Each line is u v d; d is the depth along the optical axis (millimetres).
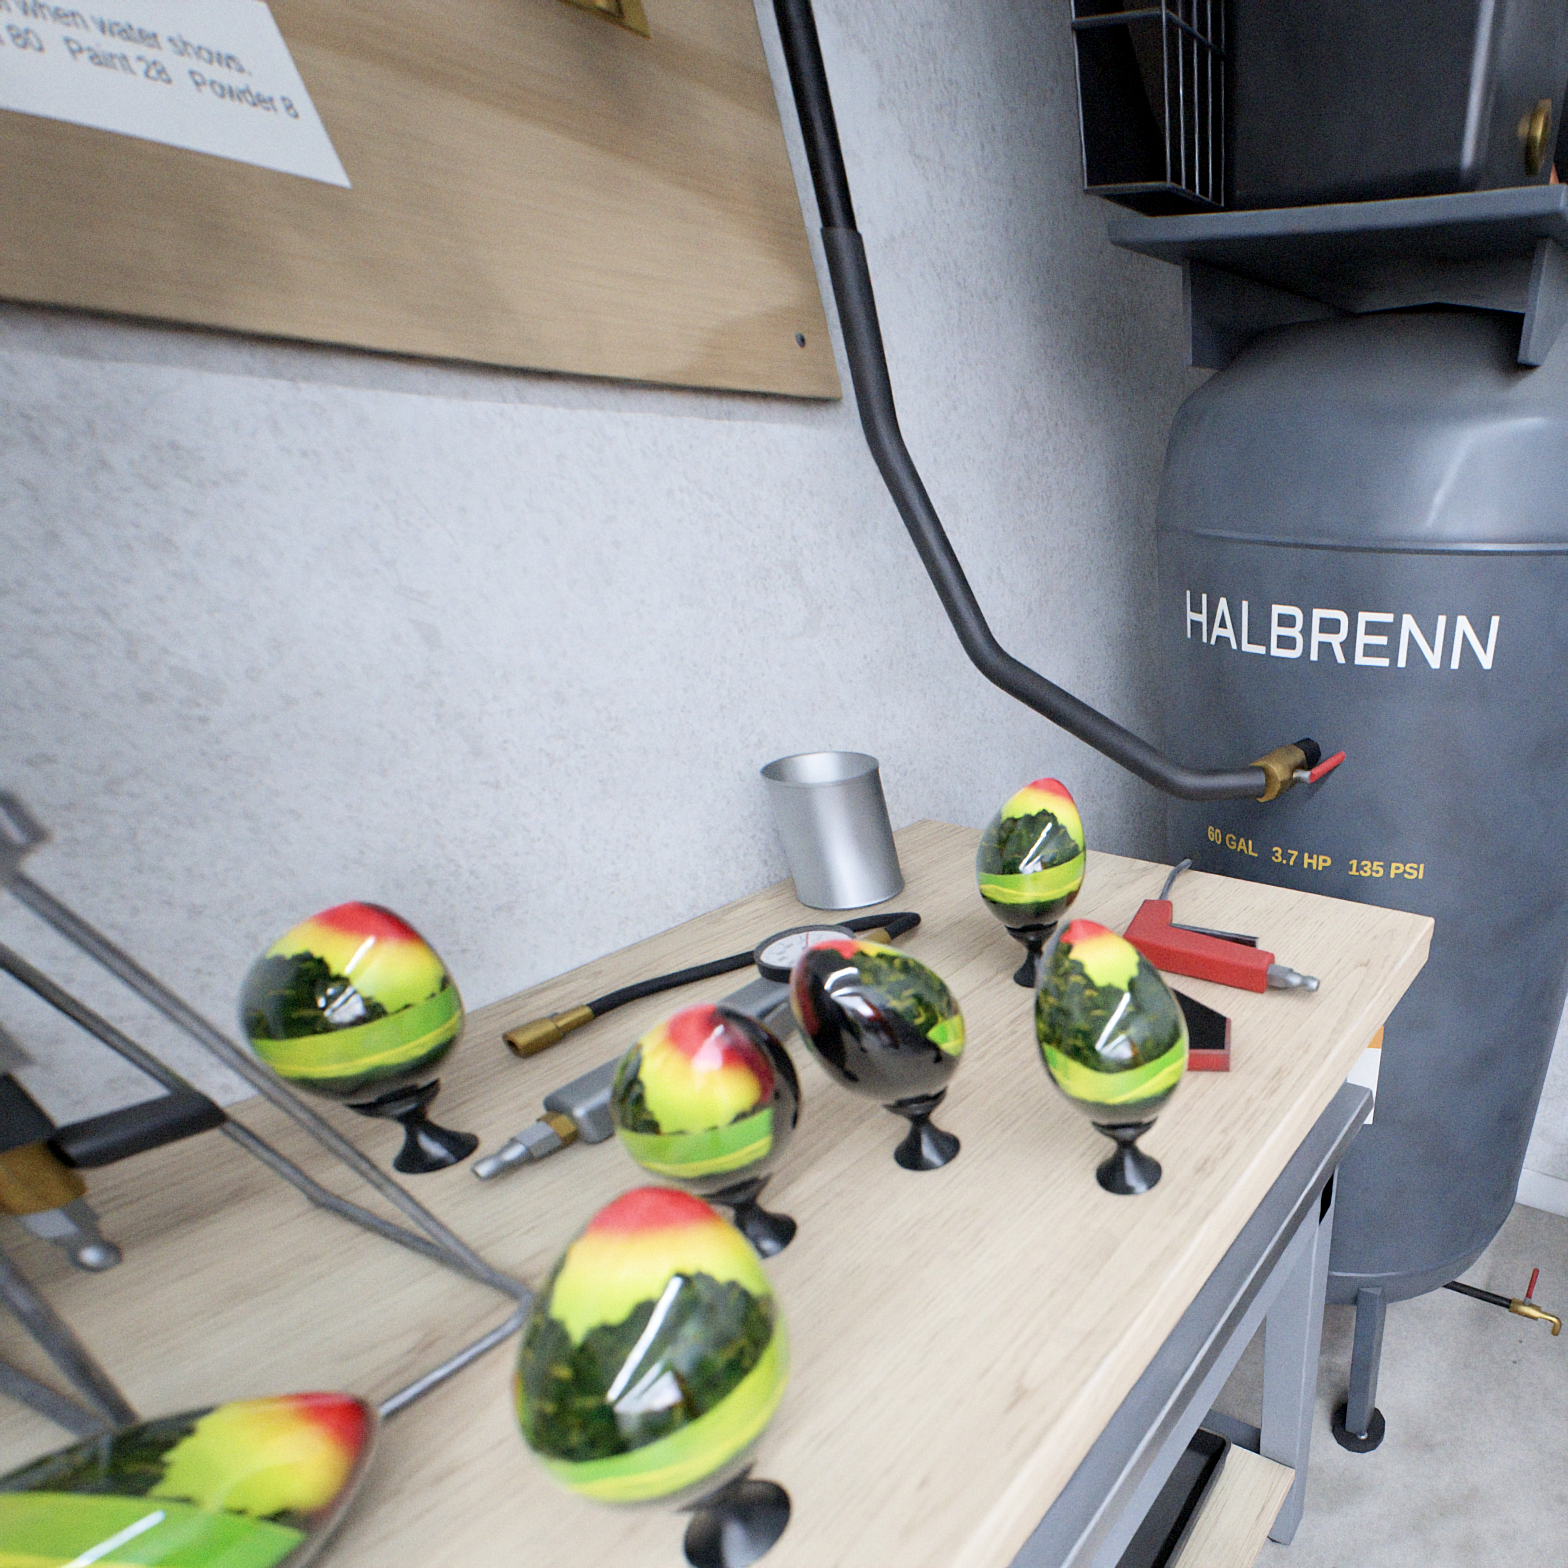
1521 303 904
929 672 859
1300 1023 594
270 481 466
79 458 421
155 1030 478
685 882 698
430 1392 359
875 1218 441
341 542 491
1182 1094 528
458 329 498
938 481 811
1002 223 807
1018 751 1005
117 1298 397
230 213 430
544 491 559
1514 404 674
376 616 508
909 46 700
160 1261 414
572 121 523
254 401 457
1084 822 1156
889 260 720
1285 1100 526
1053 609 993
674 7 554
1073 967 395
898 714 840
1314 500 711
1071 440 949
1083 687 1078
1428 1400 1434
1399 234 613
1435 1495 1304
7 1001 439
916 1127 467
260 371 457
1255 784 734
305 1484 283
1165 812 1335
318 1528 288
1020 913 579
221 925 487
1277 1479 1101
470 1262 392
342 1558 308
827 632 751
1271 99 603
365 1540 313
